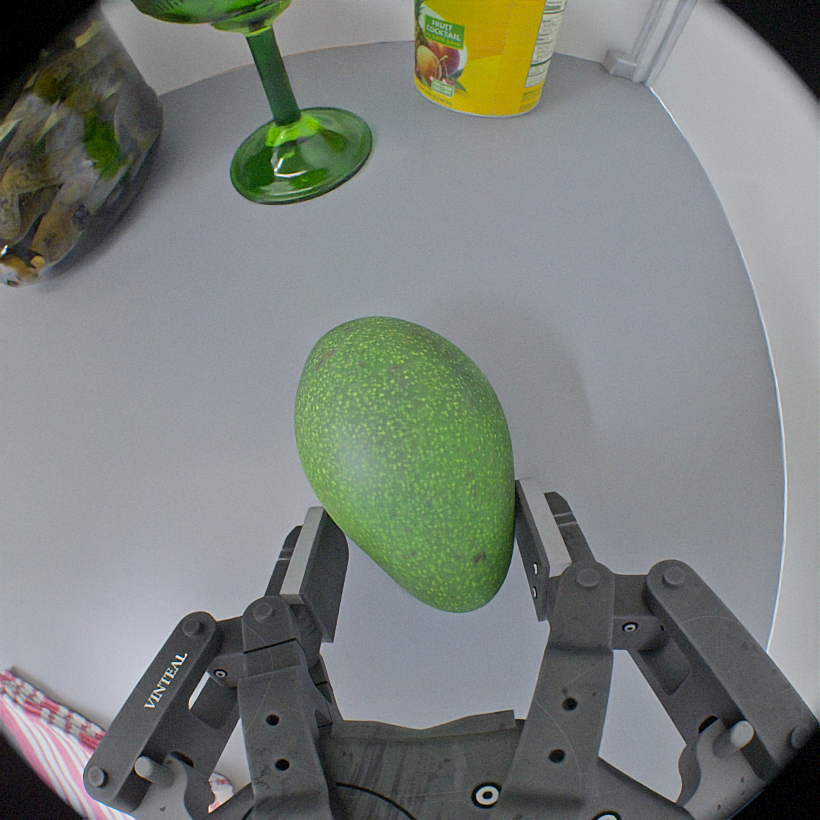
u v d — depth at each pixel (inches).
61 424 5.67
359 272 5.93
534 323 5.75
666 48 5.17
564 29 6.10
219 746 2.32
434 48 5.04
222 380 5.71
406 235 6.02
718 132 5.25
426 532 3.33
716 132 5.32
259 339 5.80
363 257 5.97
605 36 5.95
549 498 4.05
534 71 5.23
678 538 5.19
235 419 5.61
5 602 5.02
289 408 5.62
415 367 3.51
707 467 5.35
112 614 5.11
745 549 5.08
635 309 5.78
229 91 6.95
